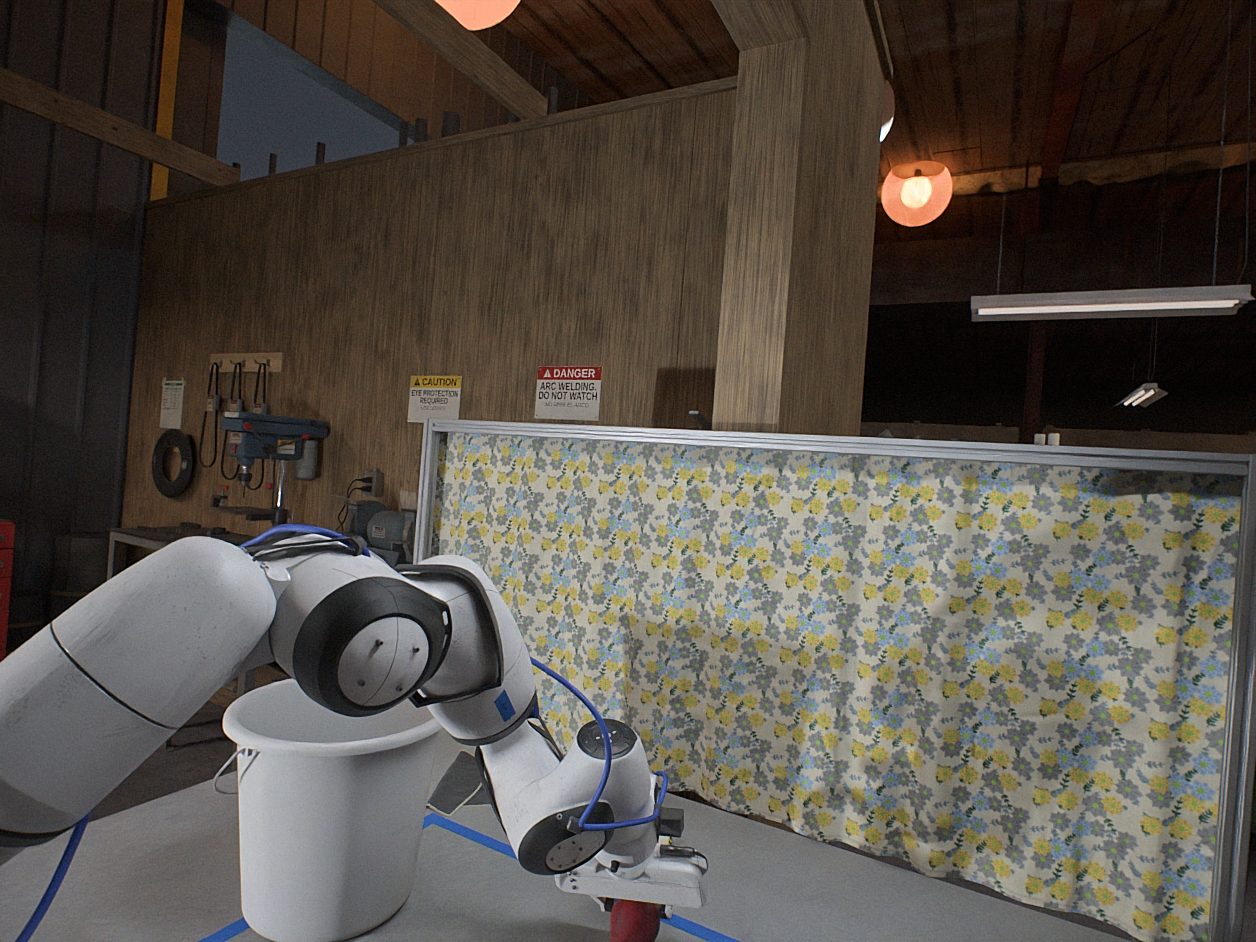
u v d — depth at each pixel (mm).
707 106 2470
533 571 1564
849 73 1797
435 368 3032
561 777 770
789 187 1355
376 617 486
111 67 3983
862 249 2108
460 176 3010
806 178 1488
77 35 3839
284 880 854
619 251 2616
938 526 1164
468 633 605
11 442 3703
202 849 1058
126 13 4044
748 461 1330
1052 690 1080
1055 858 1070
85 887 947
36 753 407
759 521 1317
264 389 3504
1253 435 8940
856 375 2151
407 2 2225
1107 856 1047
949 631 1146
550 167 2784
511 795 784
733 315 1399
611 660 1475
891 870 1148
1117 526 1056
